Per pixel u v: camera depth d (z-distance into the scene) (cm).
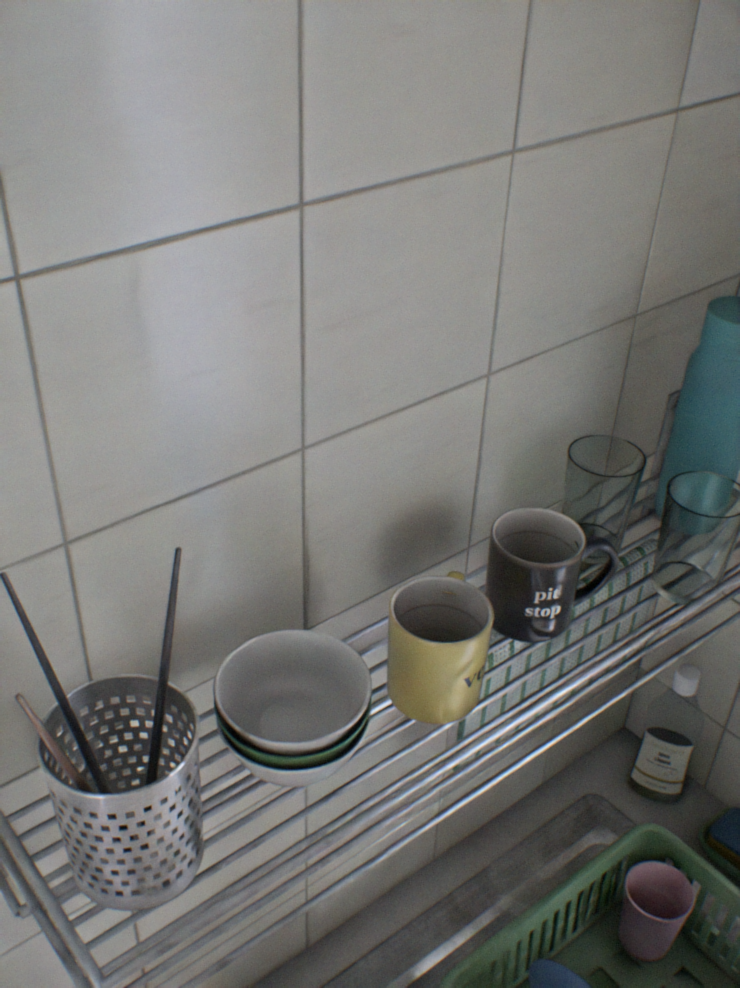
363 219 74.2
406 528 95.5
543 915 114.7
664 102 88.9
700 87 90.9
